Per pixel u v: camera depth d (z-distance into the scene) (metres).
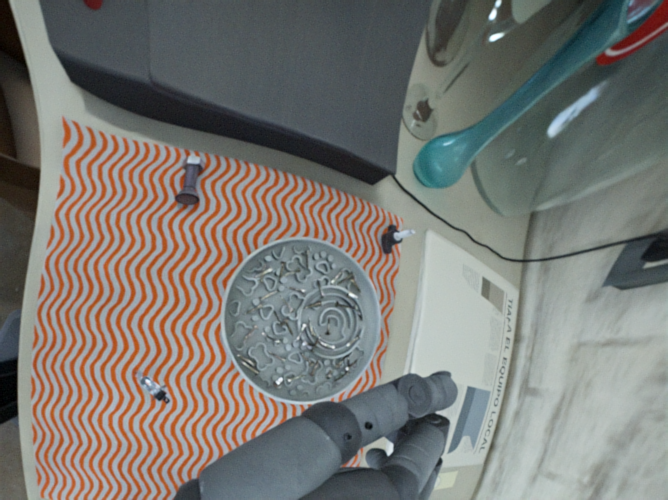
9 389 0.630
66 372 0.278
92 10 0.192
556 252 0.439
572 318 0.409
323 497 0.070
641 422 0.339
